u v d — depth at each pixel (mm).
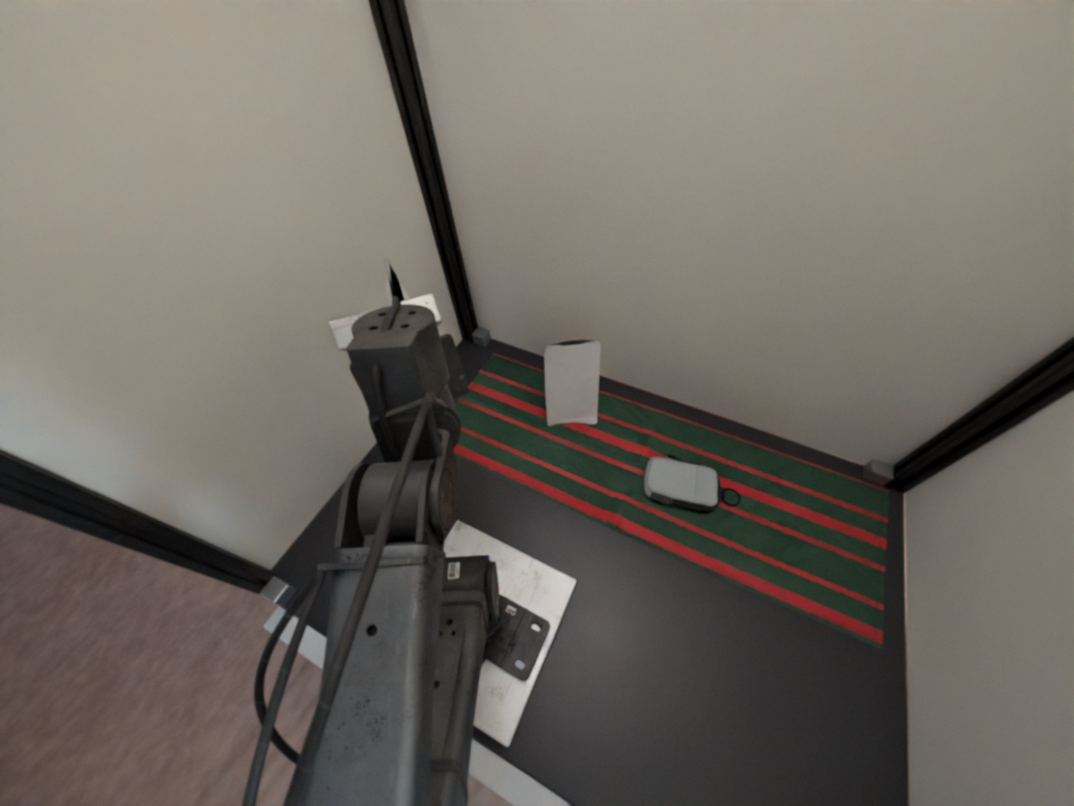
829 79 369
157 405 416
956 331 476
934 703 466
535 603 572
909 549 600
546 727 504
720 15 370
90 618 1325
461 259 752
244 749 1113
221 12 358
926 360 516
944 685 462
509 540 641
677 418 761
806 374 610
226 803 1051
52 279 321
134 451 412
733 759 479
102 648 1272
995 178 369
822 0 337
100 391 371
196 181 383
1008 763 370
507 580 591
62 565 1430
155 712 1170
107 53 308
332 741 219
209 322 434
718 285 567
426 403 276
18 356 319
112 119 321
